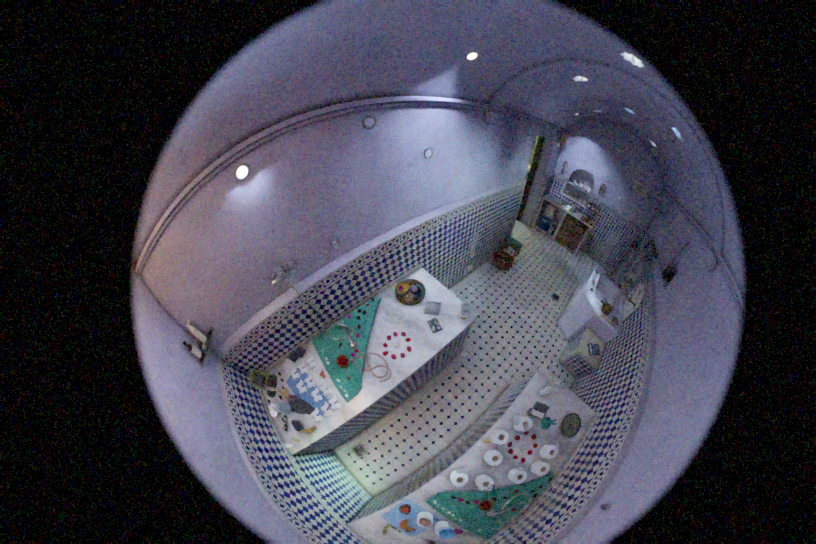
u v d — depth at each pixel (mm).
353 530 427
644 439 352
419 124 997
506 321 2521
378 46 324
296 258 1015
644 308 1257
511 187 2332
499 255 3275
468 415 1777
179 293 341
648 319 1083
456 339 1658
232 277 689
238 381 799
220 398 498
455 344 1773
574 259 3422
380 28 205
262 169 546
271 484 345
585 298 1925
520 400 1206
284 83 263
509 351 2252
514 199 2598
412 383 1612
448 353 1825
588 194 2851
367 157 950
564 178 3081
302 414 1026
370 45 300
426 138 1115
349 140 797
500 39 354
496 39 359
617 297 2038
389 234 1474
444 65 599
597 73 341
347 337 1412
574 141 2402
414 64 535
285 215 806
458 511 651
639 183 1784
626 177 1968
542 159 2847
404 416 1751
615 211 2534
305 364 1292
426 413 1785
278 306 1033
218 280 606
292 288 1099
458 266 2616
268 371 1180
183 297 377
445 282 2637
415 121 962
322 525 307
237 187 484
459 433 1648
